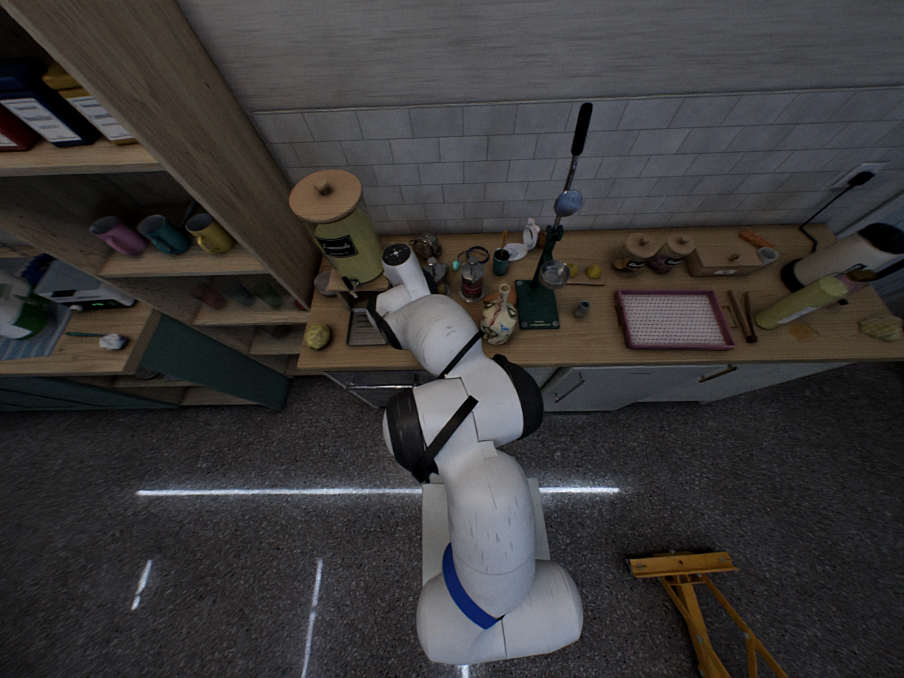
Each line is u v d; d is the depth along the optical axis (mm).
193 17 616
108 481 1685
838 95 748
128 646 1380
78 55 440
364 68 696
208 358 1305
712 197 1029
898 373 1801
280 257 918
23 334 986
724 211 1086
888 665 1275
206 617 1416
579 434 1711
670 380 1130
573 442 1694
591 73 709
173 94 585
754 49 670
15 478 1707
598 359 939
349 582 1455
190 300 1206
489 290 1061
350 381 1129
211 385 1317
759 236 1107
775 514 1518
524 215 1095
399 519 1561
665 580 1338
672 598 1295
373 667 1323
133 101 513
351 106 769
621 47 665
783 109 777
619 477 1611
